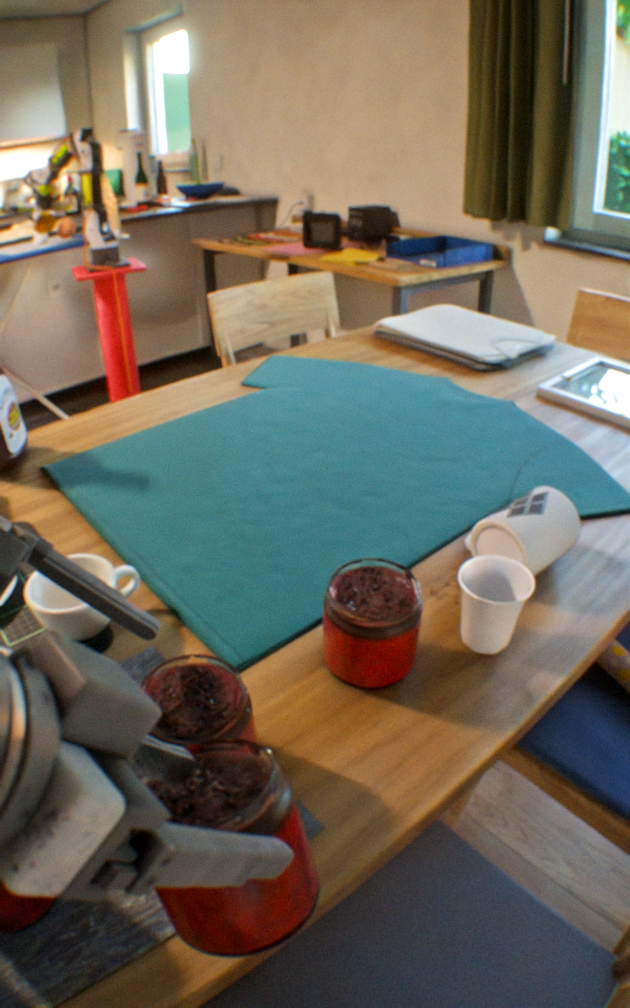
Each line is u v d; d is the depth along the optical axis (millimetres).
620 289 1949
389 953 568
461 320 1409
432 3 1968
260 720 510
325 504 790
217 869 198
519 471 854
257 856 217
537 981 525
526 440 936
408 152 2384
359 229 2507
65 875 144
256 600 636
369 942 581
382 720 508
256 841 229
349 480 839
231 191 3388
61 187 4470
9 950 325
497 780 1237
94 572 616
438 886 635
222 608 626
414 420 999
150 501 803
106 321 1989
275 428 980
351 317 3049
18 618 612
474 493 806
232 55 2913
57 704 163
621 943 768
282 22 2559
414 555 698
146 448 932
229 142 3228
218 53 2987
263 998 526
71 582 421
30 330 2722
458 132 2167
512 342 1287
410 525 747
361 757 477
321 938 586
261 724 507
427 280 1983
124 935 345
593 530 736
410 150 2372
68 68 4038
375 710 518
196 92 3268
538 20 1565
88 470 878
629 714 831
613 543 712
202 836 196
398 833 417
